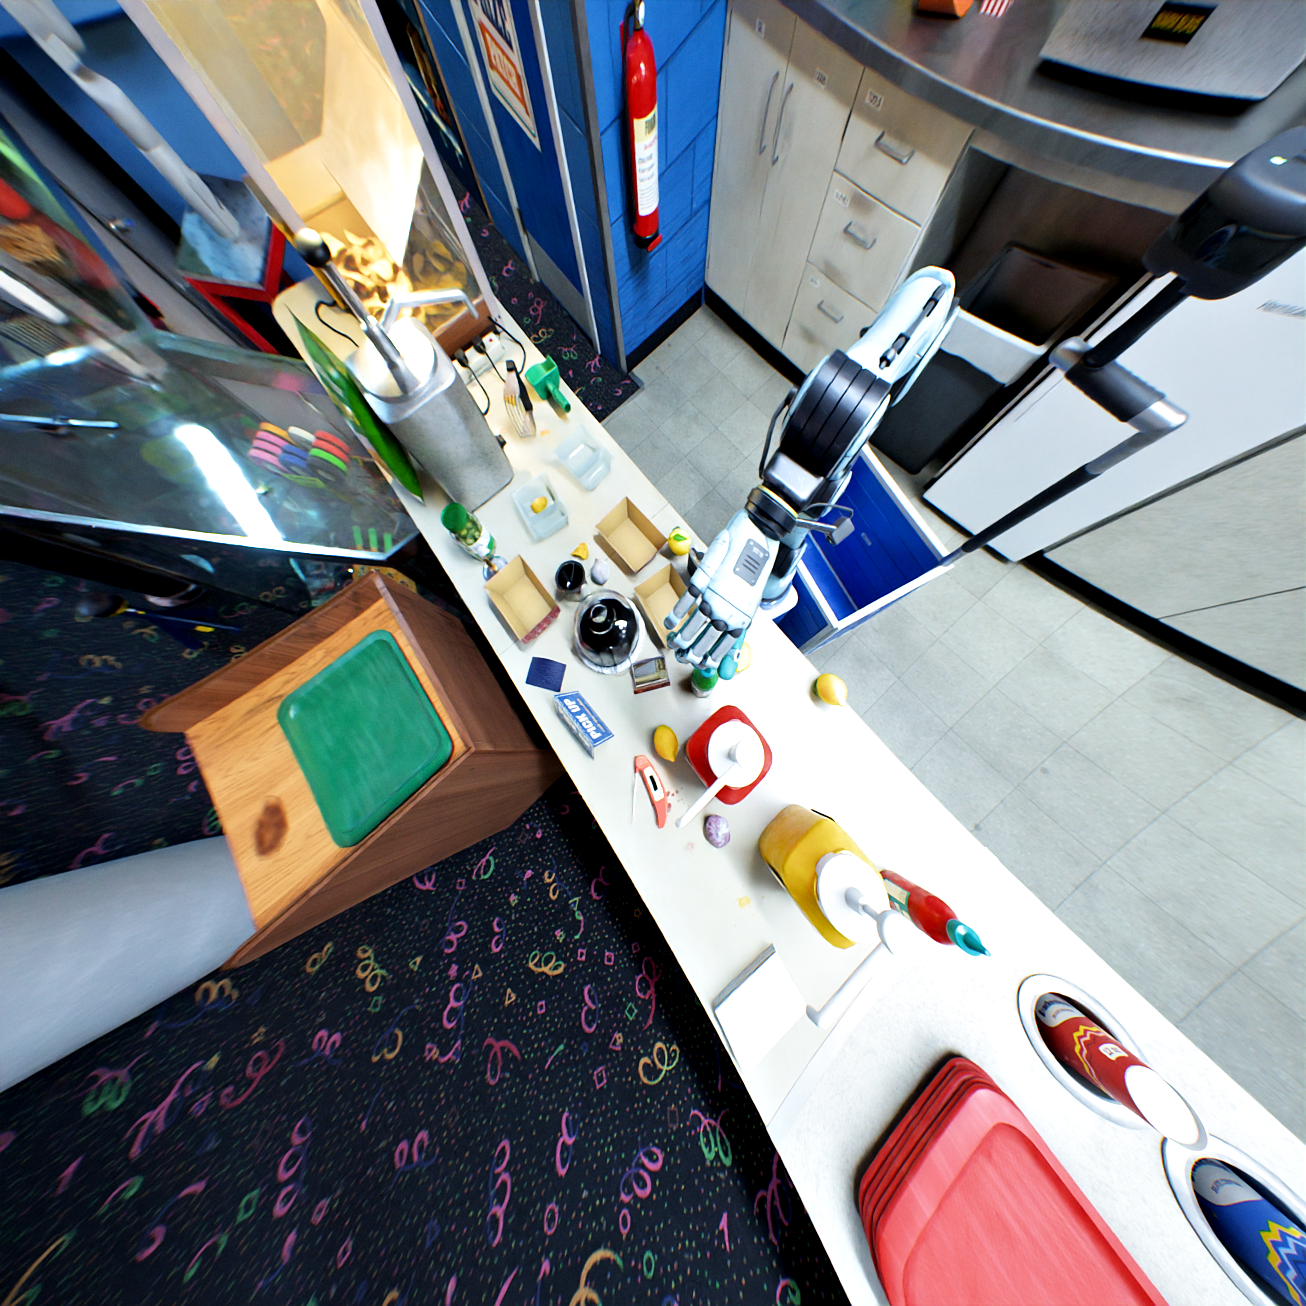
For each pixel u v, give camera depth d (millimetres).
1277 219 604
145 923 1314
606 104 1550
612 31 1473
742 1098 1410
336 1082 1554
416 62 2854
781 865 564
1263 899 1480
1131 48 1166
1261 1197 591
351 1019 1596
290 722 836
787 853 565
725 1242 1346
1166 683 1651
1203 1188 597
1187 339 1220
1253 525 1358
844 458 312
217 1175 1541
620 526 928
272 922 691
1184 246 648
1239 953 1449
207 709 863
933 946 656
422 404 730
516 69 1775
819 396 299
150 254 1693
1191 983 1432
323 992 1631
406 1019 1573
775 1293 1320
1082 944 649
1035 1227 562
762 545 363
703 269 2284
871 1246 563
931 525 1911
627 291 2021
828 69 1500
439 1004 1571
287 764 834
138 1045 1666
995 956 649
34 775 1984
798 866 538
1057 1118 608
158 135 1514
